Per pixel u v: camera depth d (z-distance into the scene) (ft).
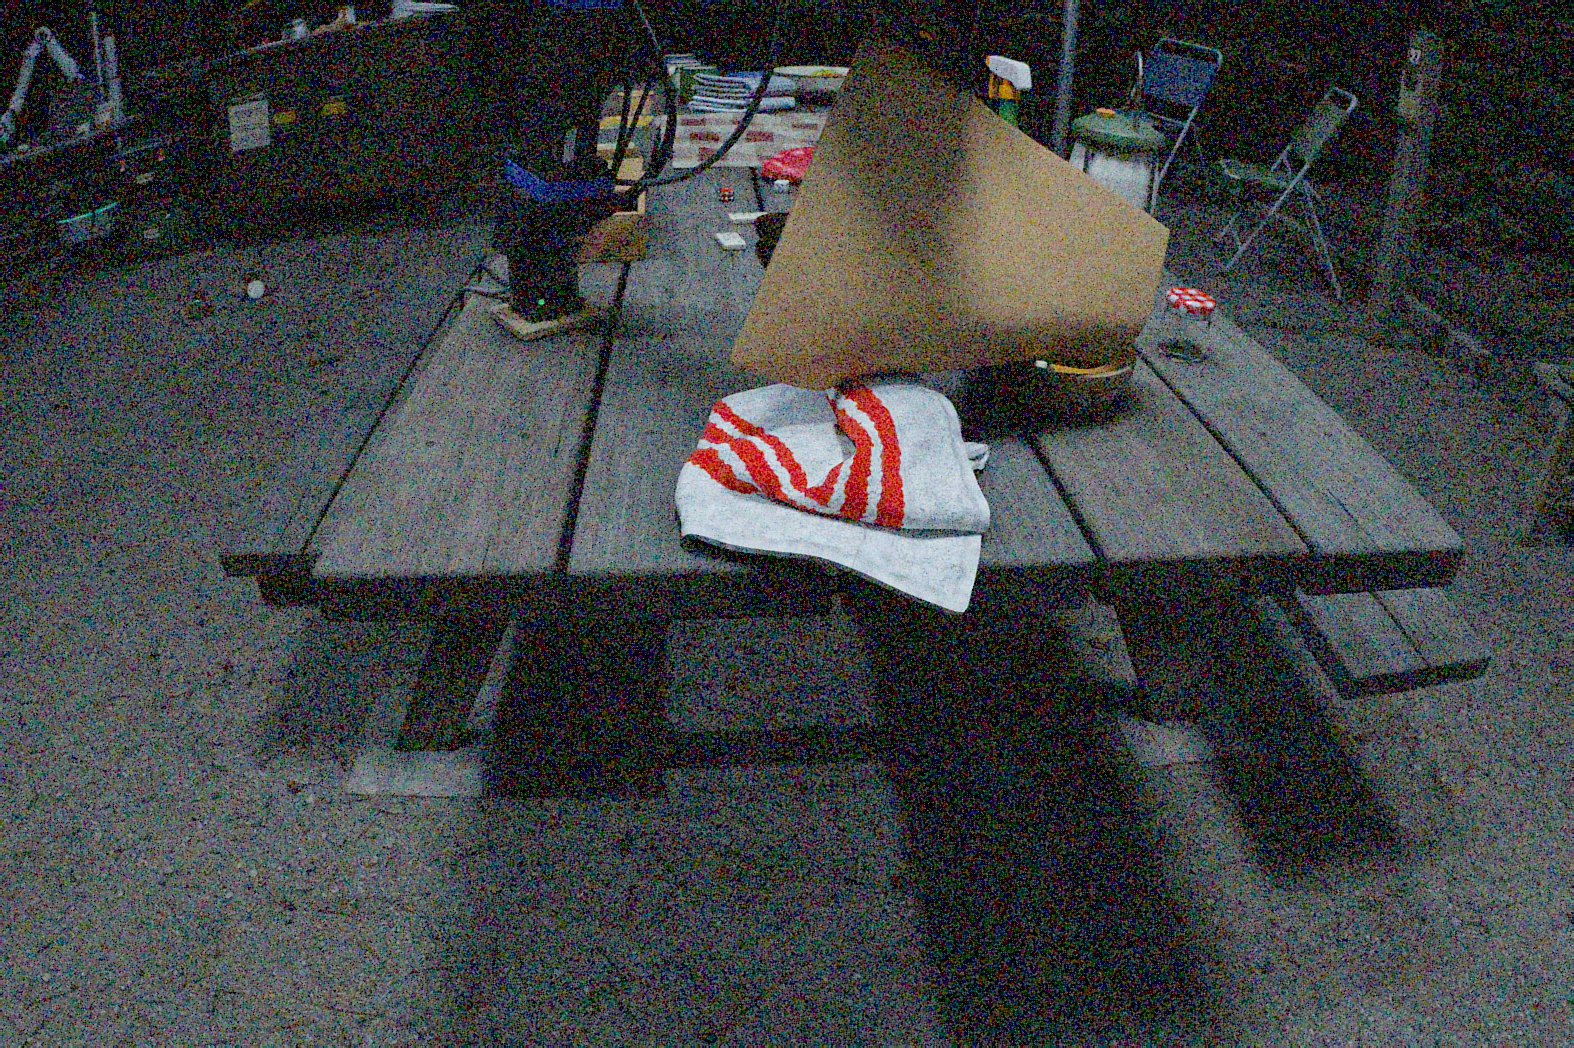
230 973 3.356
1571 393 5.551
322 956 3.520
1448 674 3.037
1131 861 4.073
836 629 5.480
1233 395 2.406
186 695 4.790
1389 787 4.329
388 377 4.872
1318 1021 3.233
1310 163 10.327
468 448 2.068
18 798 3.926
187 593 5.588
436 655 4.232
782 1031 3.402
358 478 3.975
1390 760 4.490
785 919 3.844
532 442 2.091
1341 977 3.402
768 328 1.768
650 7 19.946
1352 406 8.400
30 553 5.906
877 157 1.756
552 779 4.479
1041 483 1.977
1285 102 22.492
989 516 1.764
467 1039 3.282
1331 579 1.828
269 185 12.181
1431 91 8.127
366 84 11.569
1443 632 3.150
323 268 11.424
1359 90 20.303
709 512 1.763
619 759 4.607
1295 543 1.804
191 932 3.493
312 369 8.598
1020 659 5.272
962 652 5.321
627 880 4.001
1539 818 3.975
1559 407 5.752
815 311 1.780
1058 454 2.086
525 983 3.530
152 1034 2.983
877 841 4.212
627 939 3.744
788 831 4.257
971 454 1.959
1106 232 2.006
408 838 4.116
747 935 3.782
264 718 4.697
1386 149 20.239
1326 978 3.412
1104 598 1.812
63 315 10.934
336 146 12.015
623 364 2.450
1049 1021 3.397
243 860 3.890
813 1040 3.369
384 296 10.308
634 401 2.266
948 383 2.384
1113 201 2.011
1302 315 10.636
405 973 3.508
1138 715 4.865
